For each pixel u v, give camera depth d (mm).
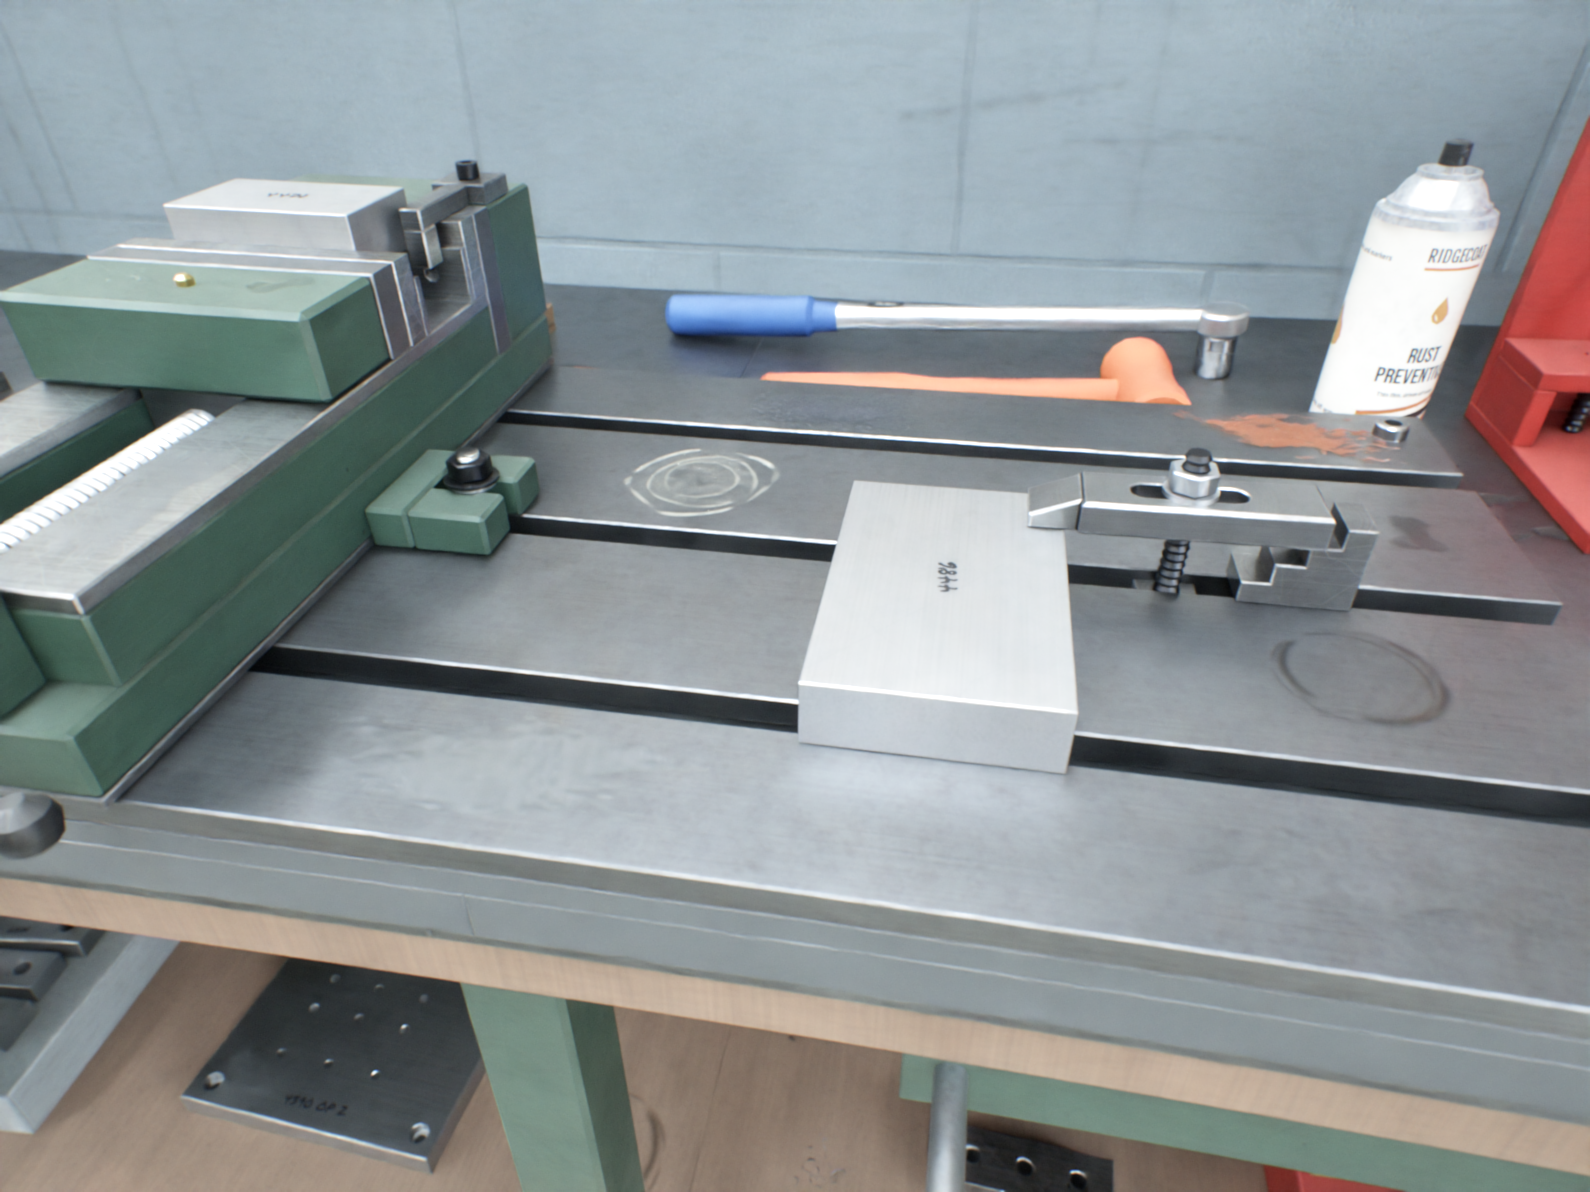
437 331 554
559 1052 476
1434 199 590
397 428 524
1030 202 901
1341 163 844
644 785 373
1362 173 845
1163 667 427
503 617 461
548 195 974
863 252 951
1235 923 322
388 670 443
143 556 370
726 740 392
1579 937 318
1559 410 718
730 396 663
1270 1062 340
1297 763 383
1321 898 329
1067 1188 885
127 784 374
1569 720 399
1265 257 893
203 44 956
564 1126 514
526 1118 517
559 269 1014
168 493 401
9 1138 987
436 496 509
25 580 352
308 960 1110
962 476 569
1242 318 773
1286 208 869
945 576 430
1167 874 337
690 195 950
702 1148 964
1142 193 881
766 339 887
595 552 506
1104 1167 899
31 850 336
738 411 644
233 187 561
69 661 362
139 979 1106
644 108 915
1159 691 414
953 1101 397
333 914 387
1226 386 792
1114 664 429
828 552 516
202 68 968
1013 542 453
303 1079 1000
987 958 334
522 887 357
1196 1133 406
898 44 851
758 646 441
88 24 965
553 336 897
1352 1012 316
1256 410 636
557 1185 552
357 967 1101
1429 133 822
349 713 408
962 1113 395
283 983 1087
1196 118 844
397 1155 944
